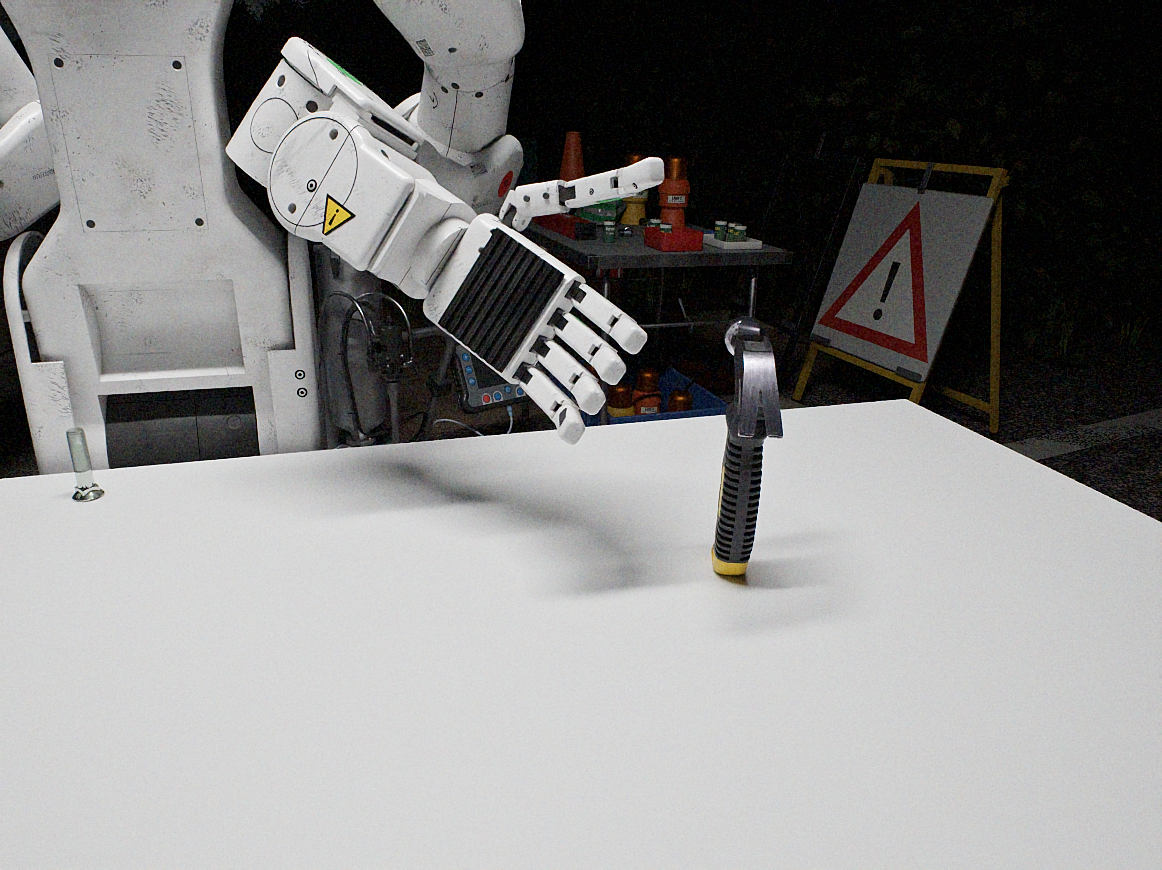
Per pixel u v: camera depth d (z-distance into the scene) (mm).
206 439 656
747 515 460
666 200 2509
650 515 567
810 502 594
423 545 518
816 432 733
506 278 493
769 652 422
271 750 345
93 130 540
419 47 641
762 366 423
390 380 1854
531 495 592
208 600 451
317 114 504
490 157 787
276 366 641
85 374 614
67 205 558
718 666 409
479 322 500
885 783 337
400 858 296
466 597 463
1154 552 534
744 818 318
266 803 317
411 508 567
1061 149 3979
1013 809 324
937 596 477
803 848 305
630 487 610
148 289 614
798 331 3190
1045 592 483
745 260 2154
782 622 448
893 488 621
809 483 626
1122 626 450
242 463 631
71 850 292
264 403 665
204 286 623
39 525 525
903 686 397
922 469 658
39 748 339
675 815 319
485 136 787
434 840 304
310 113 540
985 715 378
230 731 355
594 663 409
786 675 404
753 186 4618
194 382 641
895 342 2685
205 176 574
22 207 708
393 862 294
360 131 495
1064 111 6716
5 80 669
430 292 519
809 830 313
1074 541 546
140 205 570
